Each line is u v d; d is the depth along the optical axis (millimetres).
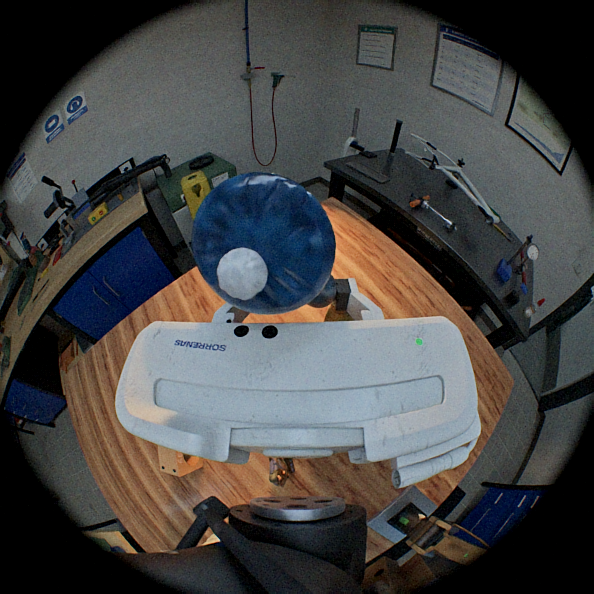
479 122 549
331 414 79
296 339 104
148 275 937
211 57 558
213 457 61
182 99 741
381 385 86
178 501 284
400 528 215
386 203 786
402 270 626
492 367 452
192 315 547
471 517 399
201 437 61
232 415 79
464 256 621
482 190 867
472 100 459
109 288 781
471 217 766
